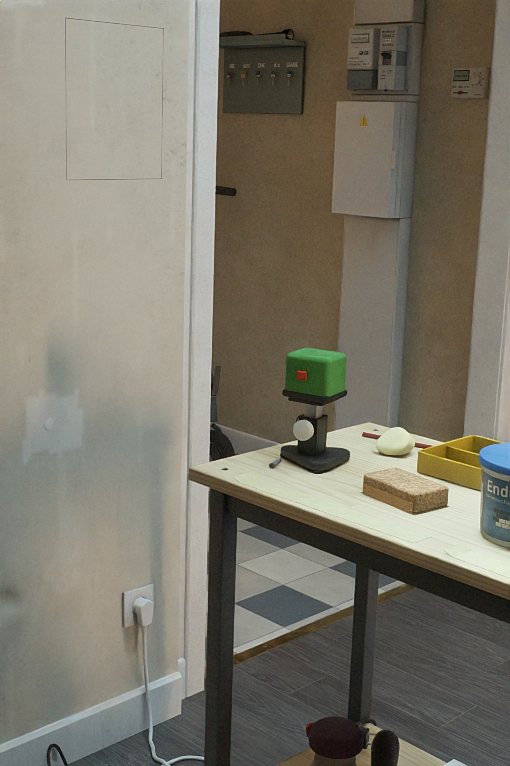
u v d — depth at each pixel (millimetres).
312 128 3982
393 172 3601
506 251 3216
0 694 2163
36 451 2117
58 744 2273
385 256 3737
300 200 4072
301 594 3177
